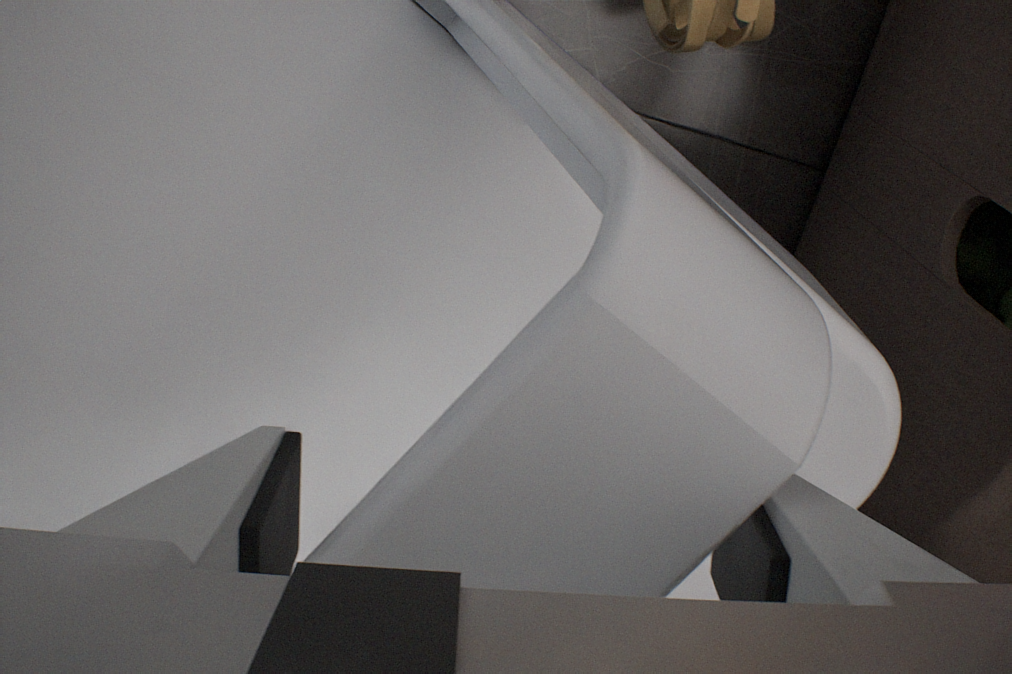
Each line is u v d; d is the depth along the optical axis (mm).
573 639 83
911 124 460
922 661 82
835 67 494
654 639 84
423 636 78
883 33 487
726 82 489
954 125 436
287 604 82
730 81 489
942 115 443
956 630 86
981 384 400
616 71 480
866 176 482
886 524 432
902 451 432
